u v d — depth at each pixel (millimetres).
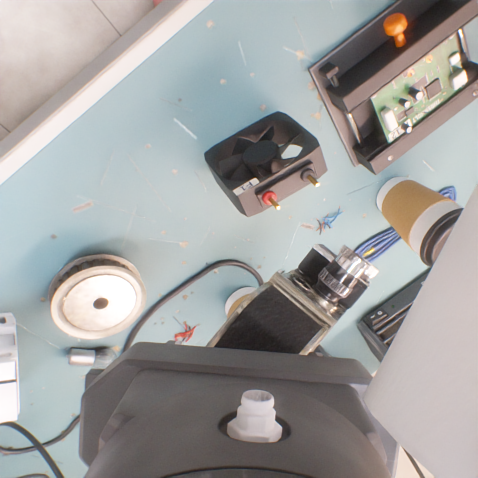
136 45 380
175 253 498
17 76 1127
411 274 678
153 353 199
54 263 449
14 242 423
